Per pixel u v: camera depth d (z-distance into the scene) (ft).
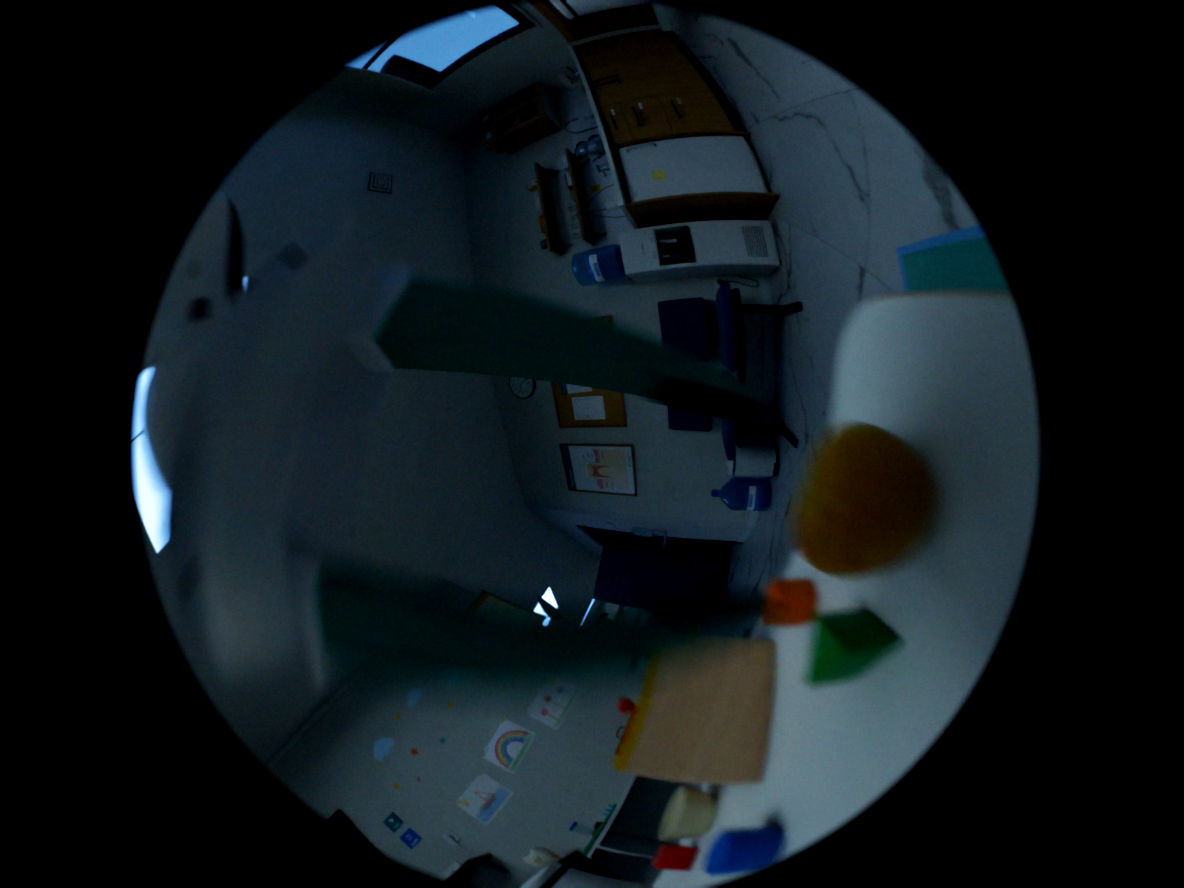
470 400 7.563
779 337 4.370
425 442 6.126
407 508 5.567
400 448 5.420
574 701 3.233
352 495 0.196
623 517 8.604
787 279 3.180
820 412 2.865
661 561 11.722
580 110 3.064
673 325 5.357
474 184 5.297
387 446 5.075
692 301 4.877
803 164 1.028
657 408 6.656
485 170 4.933
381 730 1.898
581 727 2.724
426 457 6.164
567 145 3.955
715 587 10.136
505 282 6.685
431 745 2.001
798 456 3.811
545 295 6.457
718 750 0.318
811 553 0.231
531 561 10.602
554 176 4.626
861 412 0.330
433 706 2.855
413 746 1.845
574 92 2.581
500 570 8.775
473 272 6.890
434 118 2.414
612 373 0.186
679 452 6.905
